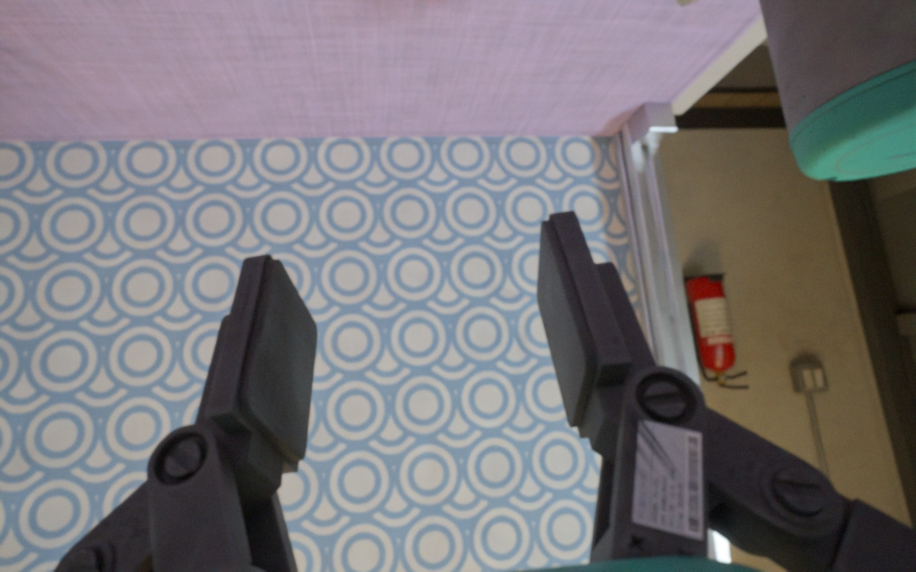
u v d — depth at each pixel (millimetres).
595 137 626
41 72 424
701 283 1776
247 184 552
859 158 227
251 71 446
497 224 584
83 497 471
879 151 221
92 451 480
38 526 462
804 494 68
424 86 492
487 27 415
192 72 440
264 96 485
